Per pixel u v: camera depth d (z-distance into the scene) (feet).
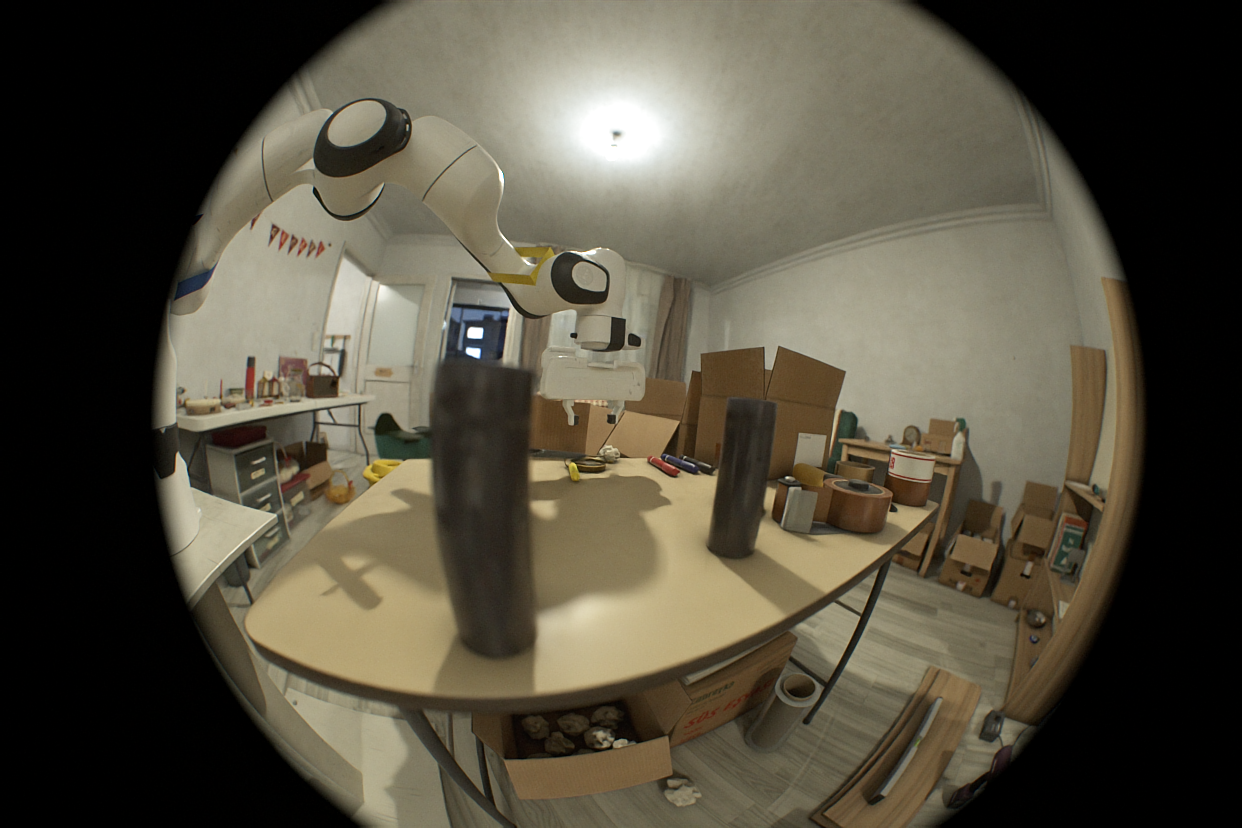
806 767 1.092
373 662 0.241
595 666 0.408
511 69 2.250
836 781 0.818
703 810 0.841
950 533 4.320
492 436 0.354
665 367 12.206
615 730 1.681
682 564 0.812
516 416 0.381
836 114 2.705
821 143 3.613
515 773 0.779
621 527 1.035
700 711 1.541
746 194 6.081
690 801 0.898
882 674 1.958
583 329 1.623
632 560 0.812
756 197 6.116
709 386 2.287
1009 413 3.226
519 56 1.984
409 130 0.485
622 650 0.458
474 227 1.056
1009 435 3.212
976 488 3.896
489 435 0.351
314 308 4.167
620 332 1.675
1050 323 1.922
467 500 0.343
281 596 0.209
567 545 0.851
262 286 1.916
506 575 0.379
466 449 0.338
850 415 6.534
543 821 0.612
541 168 5.452
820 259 8.075
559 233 9.007
